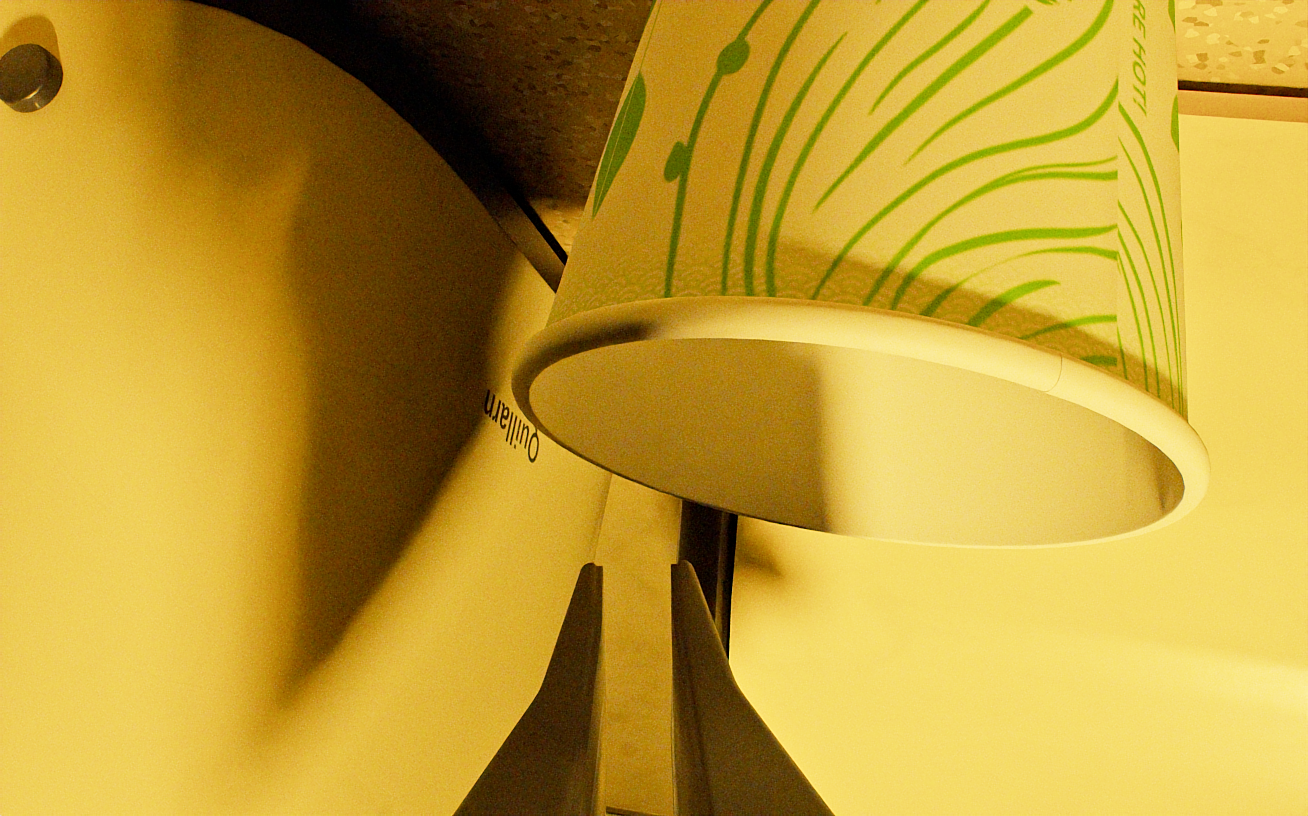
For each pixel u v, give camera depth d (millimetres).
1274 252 276
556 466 431
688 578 213
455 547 372
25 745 264
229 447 290
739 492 213
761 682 307
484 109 357
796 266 146
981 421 210
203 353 287
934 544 210
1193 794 292
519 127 363
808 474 215
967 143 150
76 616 270
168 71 294
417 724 363
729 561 304
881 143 150
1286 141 280
